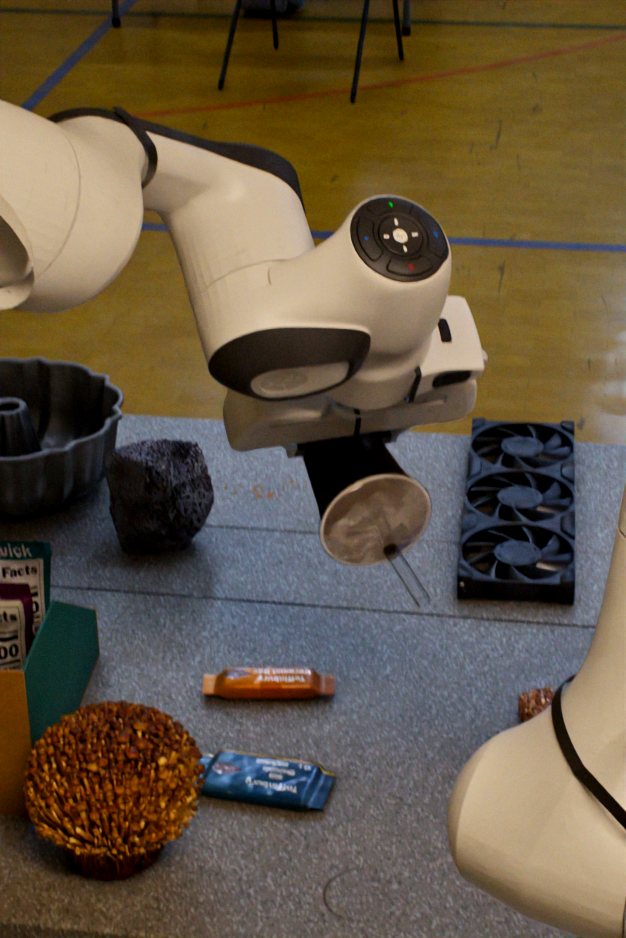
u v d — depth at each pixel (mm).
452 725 1733
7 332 4765
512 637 1860
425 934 1489
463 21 7295
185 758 1520
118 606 1921
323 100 6435
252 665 1824
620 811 1020
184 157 1249
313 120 6243
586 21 7272
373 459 1486
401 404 1473
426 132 6115
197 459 2003
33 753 1543
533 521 2033
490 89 6517
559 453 2155
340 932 1493
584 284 4983
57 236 1063
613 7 7449
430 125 6178
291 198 1316
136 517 1970
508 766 1068
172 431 2264
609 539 2024
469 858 1080
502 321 4779
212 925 1502
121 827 1485
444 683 1792
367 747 1706
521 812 1053
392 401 1398
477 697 1771
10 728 1583
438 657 1831
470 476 2096
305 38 7120
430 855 1573
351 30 7209
